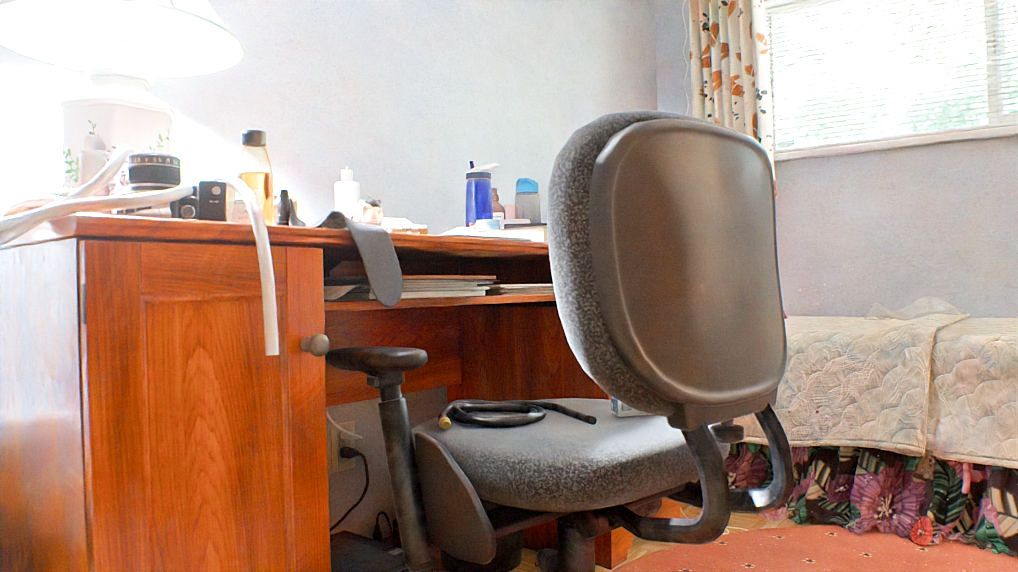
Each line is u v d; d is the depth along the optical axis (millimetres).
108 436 775
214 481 881
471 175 1857
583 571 1164
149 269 815
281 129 1774
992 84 2624
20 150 1314
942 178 2669
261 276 882
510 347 1800
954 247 2648
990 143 2566
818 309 2965
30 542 886
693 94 3173
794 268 3025
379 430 1794
